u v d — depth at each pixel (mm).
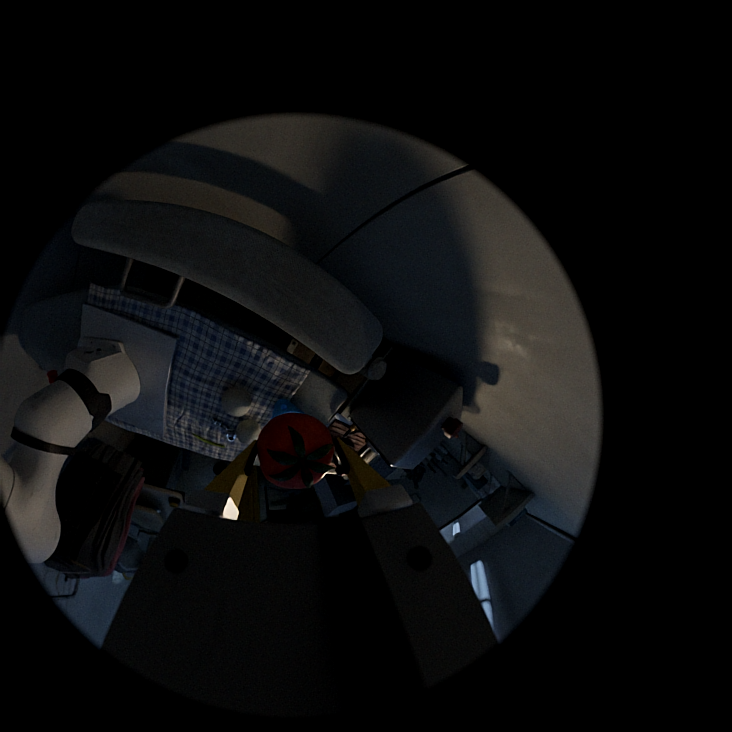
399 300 181
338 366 200
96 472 292
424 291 122
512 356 62
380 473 973
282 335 1031
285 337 1046
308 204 72
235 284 107
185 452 1410
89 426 101
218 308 783
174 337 201
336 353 183
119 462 467
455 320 118
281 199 70
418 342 256
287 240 165
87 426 96
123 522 308
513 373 73
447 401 205
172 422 315
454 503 959
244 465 76
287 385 345
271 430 84
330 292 132
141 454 916
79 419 79
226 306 792
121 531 275
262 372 310
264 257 95
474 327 96
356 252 132
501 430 165
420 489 1393
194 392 290
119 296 108
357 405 427
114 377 146
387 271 136
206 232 61
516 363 61
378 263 131
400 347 352
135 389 207
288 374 328
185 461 1493
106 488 307
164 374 228
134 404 234
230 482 61
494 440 218
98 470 305
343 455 84
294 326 151
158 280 499
